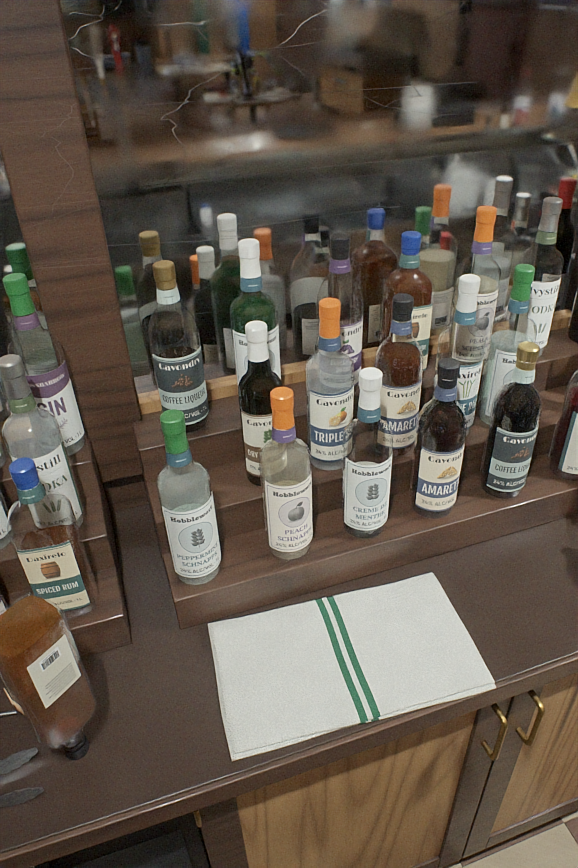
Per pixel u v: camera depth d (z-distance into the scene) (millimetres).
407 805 1214
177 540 996
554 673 1011
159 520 1085
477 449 1239
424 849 1381
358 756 1036
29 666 732
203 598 1057
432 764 1147
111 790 870
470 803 1297
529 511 1218
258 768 888
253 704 960
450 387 1030
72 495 1029
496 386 1210
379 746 1040
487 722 1107
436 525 1159
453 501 1156
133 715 960
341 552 1114
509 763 1245
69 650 782
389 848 1310
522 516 1219
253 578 1073
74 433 1092
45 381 1014
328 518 1183
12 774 891
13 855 805
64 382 1041
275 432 972
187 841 1138
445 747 1124
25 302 963
